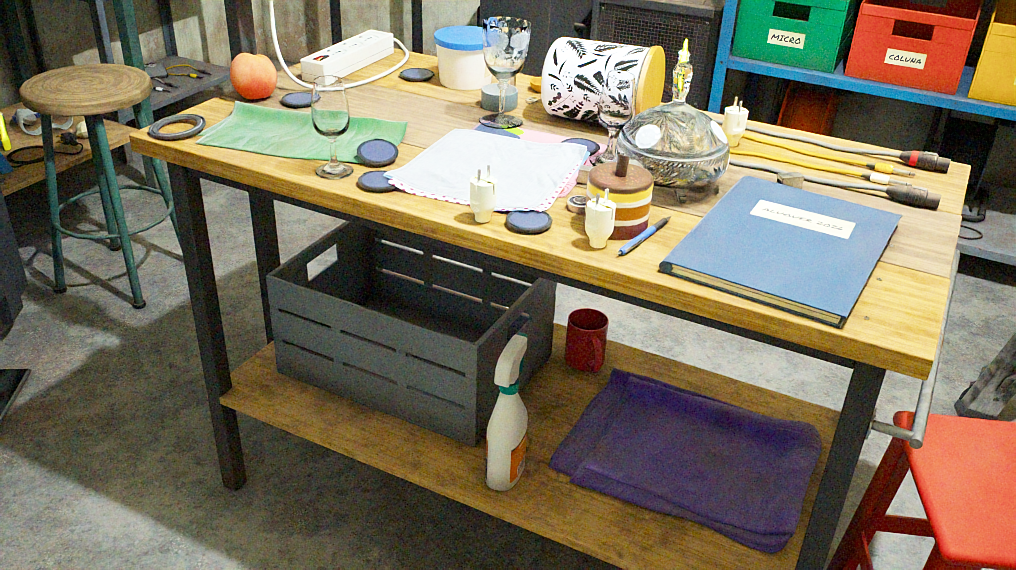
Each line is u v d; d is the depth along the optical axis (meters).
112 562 1.688
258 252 1.865
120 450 1.941
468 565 1.710
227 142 1.433
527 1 2.963
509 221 1.227
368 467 1.922
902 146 3.045
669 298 1.124
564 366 1.836
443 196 1.297
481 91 1.591
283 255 2.653
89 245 2.665
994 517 1.234
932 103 2.457
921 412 1.136
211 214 2.851
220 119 1.518
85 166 3.115
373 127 1.482
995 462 1.327
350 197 1.294
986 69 2.388
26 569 1.668
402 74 1.710
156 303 2.420
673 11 2.787
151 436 1.981
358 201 1.290
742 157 1.454
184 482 1.868
